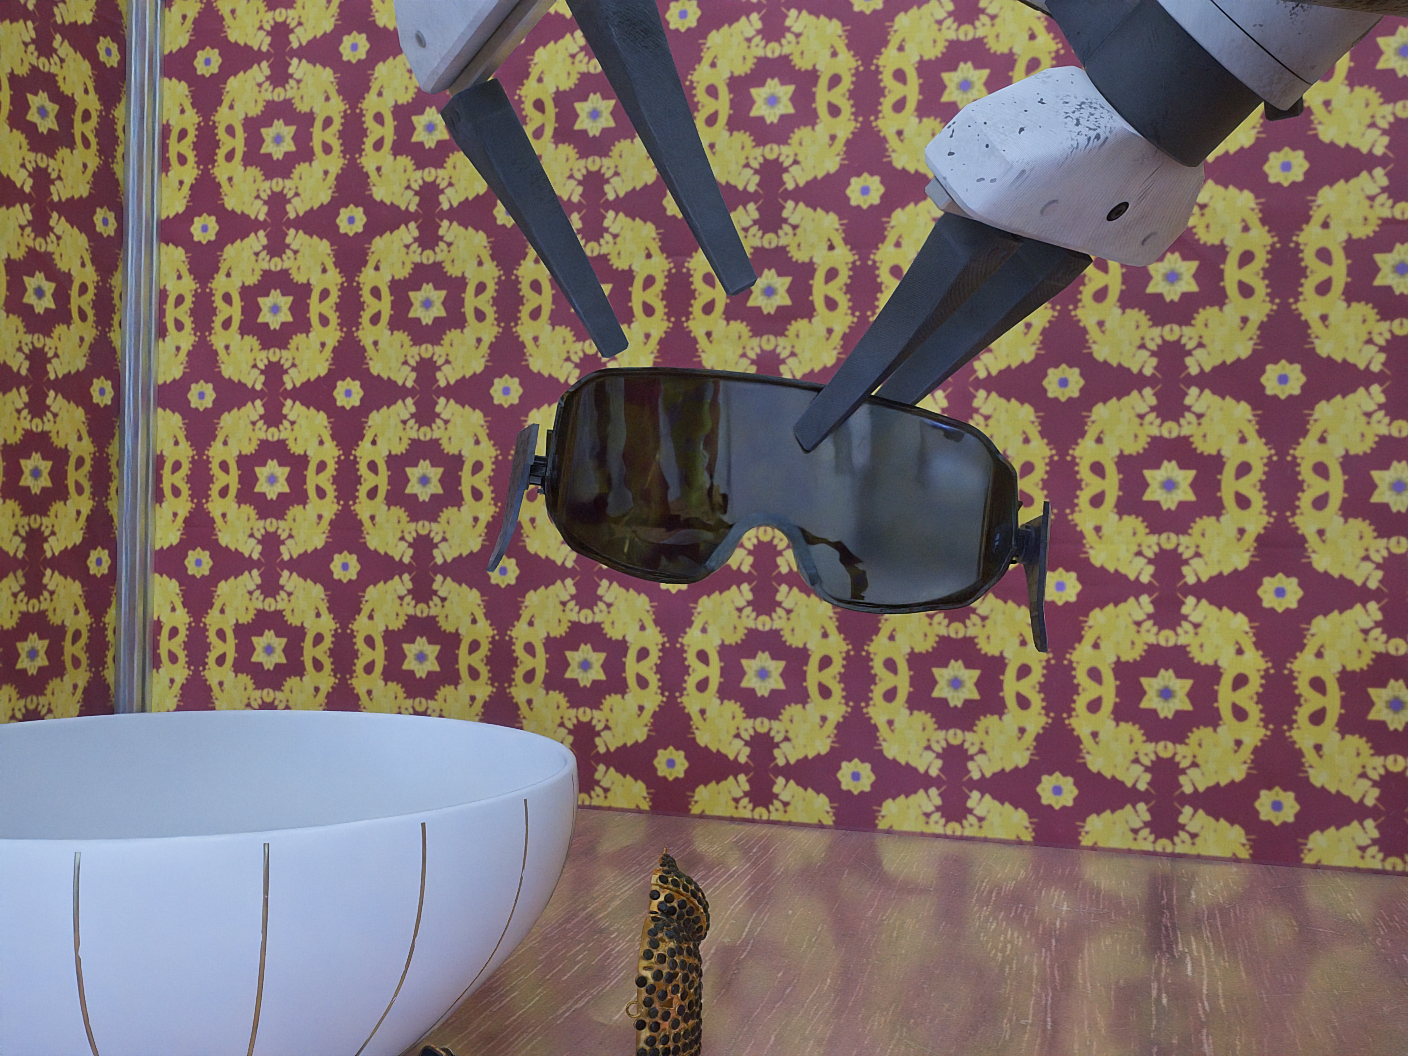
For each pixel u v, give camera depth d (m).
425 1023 0.406
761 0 0.926
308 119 1.030
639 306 0.950
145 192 1.050
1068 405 0.865
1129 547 0.853
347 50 1.020
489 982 0.593
